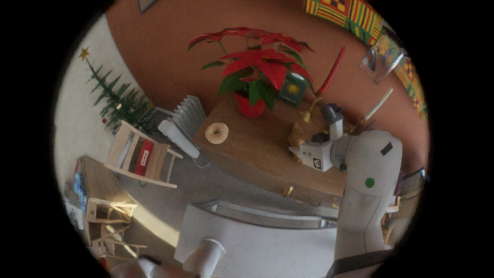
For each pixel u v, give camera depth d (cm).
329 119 16.9
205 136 39.0
